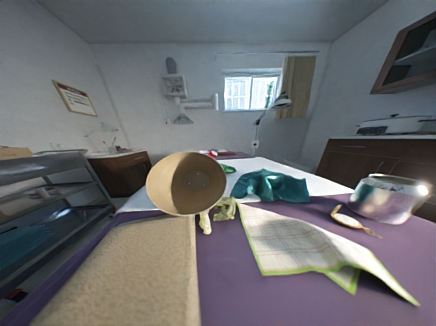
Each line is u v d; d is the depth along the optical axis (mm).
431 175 650
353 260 121
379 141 831
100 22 1040
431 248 150
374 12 1058
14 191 687
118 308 103
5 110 684
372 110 1131
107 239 177
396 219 180
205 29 1154
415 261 137
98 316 99
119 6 924
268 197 257
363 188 203
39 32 868
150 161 1741
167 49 1320
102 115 1344
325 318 98
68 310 102
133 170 1323
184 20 1057
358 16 1095
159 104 1558
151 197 214
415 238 165
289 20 1102
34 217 754
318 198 277
